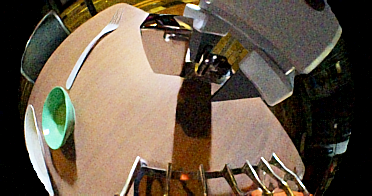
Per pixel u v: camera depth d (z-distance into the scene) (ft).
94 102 0.250
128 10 0.428
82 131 0.209
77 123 0.210
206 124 0.304
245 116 0.341
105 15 0.390
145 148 0.247
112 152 0.219
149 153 0.245
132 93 0.289
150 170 0.187
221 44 4.054
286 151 0.331
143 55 0.339
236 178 0.258
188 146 0.272
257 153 0.301
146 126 0.268
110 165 0.203
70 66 0.256
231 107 0.340
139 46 0.349
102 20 0.371
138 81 0.305
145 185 0.207
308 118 4.473
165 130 0.275
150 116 0.279
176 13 4.327
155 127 0.272
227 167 0.190
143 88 0.301
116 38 0.344
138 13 0.426
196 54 0.206
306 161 2.336
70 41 0.287
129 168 0.216
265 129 0.343
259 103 0.377
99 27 0.350
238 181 0.254
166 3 4.619
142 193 0.194
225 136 0.302
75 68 0.251
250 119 0.342
